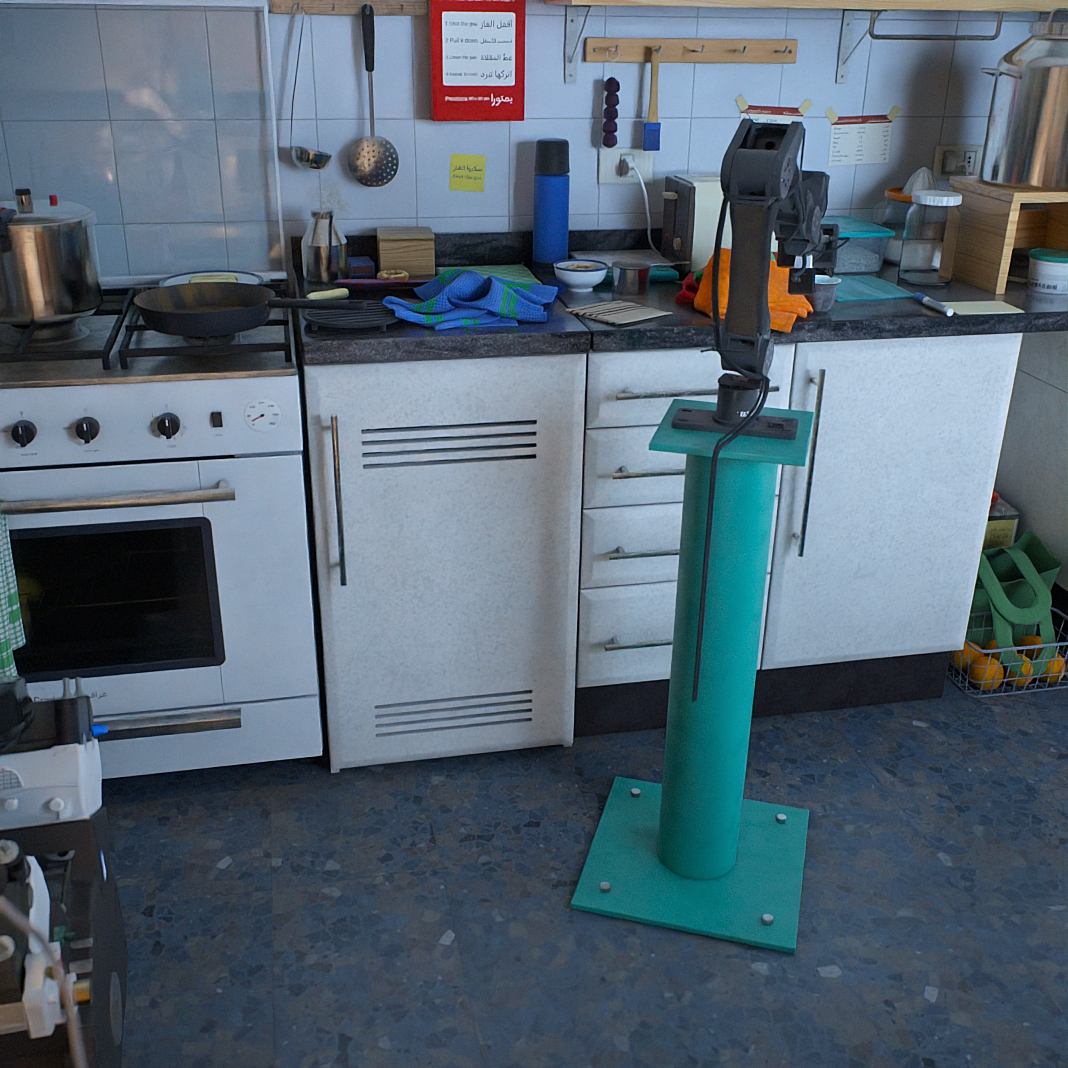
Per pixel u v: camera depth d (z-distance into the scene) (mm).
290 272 2517
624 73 2492
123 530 2043
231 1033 1770
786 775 2383
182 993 1839
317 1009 1814
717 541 1809
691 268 2468
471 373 2064
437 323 2059
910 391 2261
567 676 2364
